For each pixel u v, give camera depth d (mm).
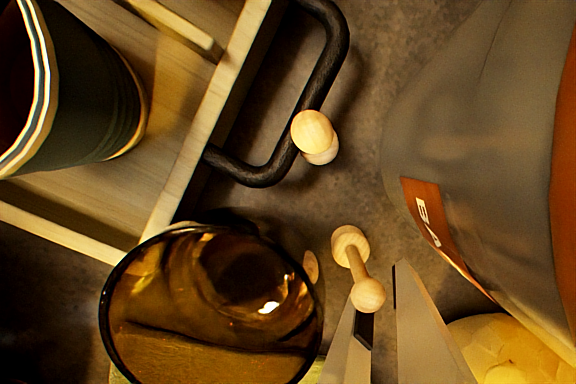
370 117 211
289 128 170
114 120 144
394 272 151
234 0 174
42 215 162
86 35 131
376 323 250
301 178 212
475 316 248
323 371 126
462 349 225
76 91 115
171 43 173
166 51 174
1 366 202
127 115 156
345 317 147
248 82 182
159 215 169
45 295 198
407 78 210
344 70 201
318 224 222
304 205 217
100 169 181
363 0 194
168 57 175
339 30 163
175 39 169
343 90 204
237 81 166
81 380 215
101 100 132
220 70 159
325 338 244
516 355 222
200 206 203
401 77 209
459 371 86
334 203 220
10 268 190
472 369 220
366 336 138
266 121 199
